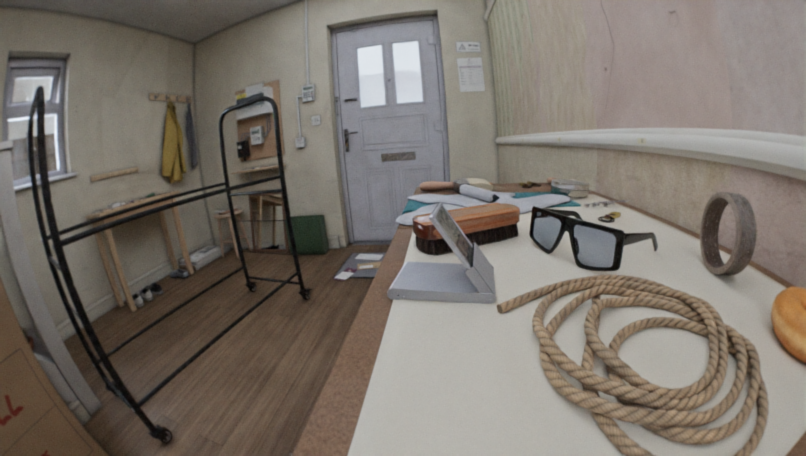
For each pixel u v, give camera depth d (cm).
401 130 240.2
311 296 173.9
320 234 242.7
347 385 16.1
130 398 49.9
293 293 178.3
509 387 14.7
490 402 13.8
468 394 14.7
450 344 19.5
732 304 14.0
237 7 183.4
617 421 9.9
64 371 46.0
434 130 237.2
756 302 12.3
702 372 9.9
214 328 134.8
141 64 159.7
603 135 66.3
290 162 247.0
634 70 47.6
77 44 85.6
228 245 279.4
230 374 100.8
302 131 237.9
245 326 139.2
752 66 14.7
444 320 22.6
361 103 239.2
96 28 97.9
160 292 170.5
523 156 155.6
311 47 215.8
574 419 11.1
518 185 88.5
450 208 58.2
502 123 199.2
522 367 16.1
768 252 16.9
